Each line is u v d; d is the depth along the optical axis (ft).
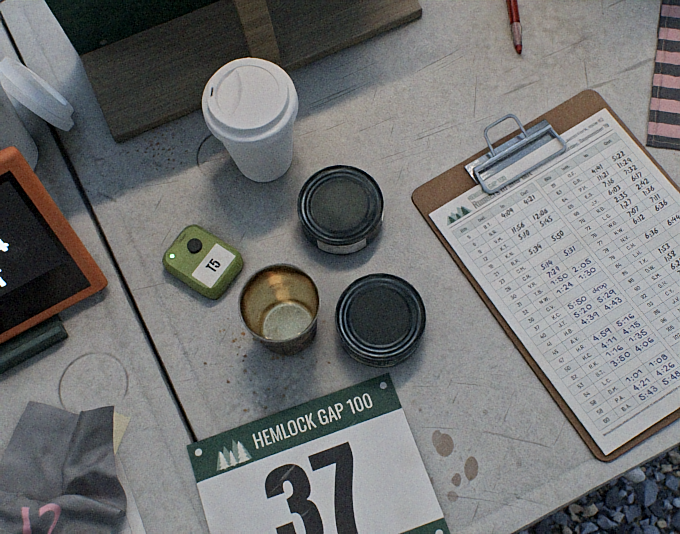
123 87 3.156
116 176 3.084
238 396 2.784
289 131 2.811
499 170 2.991
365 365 2.797
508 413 2.720
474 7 3.251
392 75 3.170
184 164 3.087
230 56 3.180
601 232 2.891
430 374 2.776
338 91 3.158
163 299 2.913
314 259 2.935
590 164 2.979
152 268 2.954
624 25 3.188
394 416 2.730
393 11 3.210
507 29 3.210
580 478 2.642
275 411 2.761
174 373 2.822
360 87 3.159
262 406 2.768
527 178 2.974
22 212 2.597
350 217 2.876
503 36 3.201
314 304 2.697
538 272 2.854
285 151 2.898
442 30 3.224
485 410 2.727
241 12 2.915
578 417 2.684
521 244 2.891
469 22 3.230
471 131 3.073
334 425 2.730
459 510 2.627
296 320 2.849
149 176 3.077
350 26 3.197
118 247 2.988
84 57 3.209
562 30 3.195
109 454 2.690
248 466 2.700
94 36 3.121
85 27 3.037
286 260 2.939
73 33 3.041
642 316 2.785
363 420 2.731
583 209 2.923
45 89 3.028
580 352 2.754
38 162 3.120
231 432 2.737
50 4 2.812
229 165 3.076
